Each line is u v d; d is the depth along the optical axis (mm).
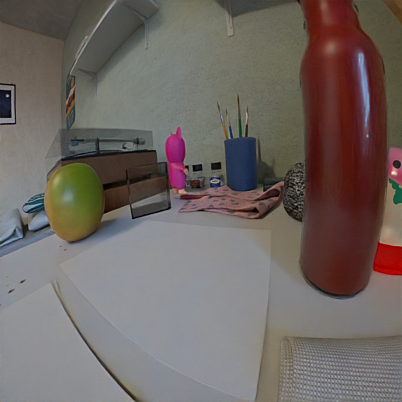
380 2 183
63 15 913
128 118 738
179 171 402
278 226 179
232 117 496
